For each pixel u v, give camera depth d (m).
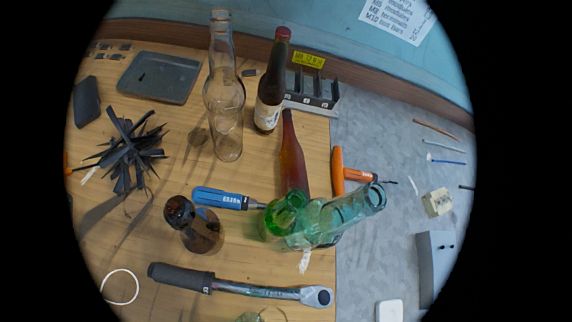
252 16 0.495
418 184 0.496
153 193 0.368
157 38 0.534
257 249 0.361
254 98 0.516
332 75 0.592
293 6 0.445
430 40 0.442
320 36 0.521
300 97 0.504
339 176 0.431
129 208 0.346
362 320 0.333
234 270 0.338
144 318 0.275
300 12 0.455
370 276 0.372
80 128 0.385
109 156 0.312
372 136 0.536
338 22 0.462
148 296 0.292
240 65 0.561
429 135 0.593
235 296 0.320
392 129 0.565
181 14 0.499
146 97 0.452
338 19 0.456
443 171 0.538
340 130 0.523
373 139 0.532
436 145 0.581
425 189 0.493
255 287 0.298
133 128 0.362
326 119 0.530
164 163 0.398
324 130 0.512
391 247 0.406
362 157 0.497
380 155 0.512
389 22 0.435
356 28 0.467
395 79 0.567
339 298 0.346
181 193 0.379
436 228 0.447
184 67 0.518
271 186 0.419
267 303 0.324
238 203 0.362
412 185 0.490
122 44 0.526
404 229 0.430
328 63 0.558
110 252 0.306
